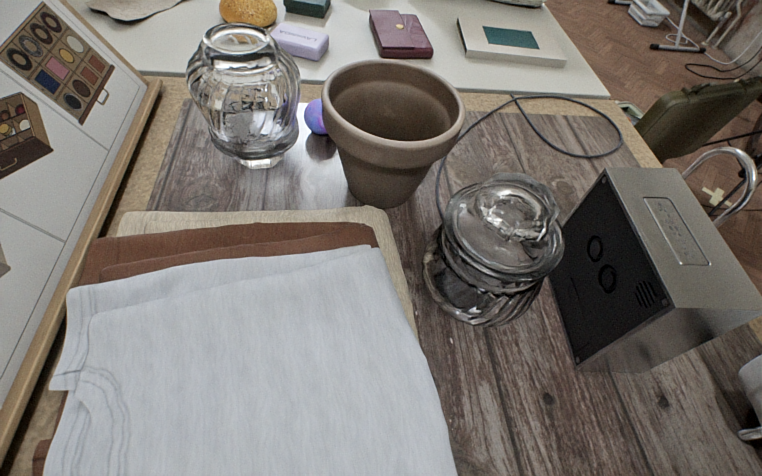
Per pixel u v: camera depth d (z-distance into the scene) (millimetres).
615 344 250
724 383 301
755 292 215
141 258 288
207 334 248
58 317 258
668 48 2402
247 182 363
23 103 289
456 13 636
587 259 284
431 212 369
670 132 1291
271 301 261
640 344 248
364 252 271
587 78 562
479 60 554
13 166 271
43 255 272
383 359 250
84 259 285
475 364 286
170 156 370
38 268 267
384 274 270
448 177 401
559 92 530
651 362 276
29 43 307
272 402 230
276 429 221
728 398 294
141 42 478
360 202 366
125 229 305
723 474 262
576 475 250
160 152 374
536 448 257
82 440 216
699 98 1180
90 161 327
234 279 277
